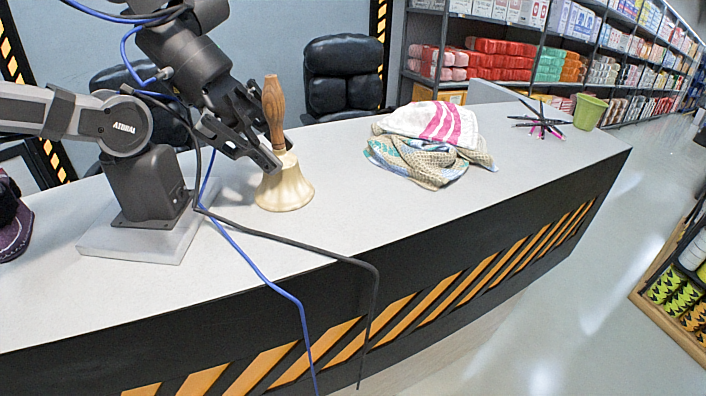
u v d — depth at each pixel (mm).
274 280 281
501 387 1081
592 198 632
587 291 1456
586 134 634
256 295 278
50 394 231
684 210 2122
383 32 1905
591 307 1364
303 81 1921
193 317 258
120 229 305
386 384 906
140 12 220
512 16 1757
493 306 712
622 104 3550
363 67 1664
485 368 1161
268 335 329
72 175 1509
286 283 286
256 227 340
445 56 1768
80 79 1276
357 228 341
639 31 3150
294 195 365
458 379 1131
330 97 1722
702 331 986
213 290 266
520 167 468
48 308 226
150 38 245
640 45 2836
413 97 2161
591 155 531
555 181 441
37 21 994
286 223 346
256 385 405
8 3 868
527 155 507
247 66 1703
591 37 2277
